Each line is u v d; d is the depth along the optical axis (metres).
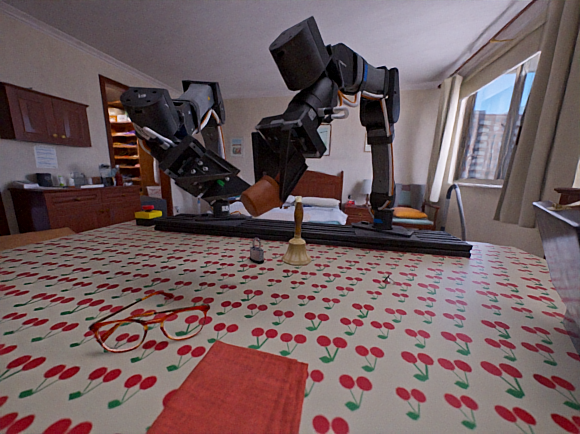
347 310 0.371
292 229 0.743
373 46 2.230
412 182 3.359
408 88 3.129
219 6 1.754
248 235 0.751
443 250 0.645
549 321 0.358
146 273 0.480
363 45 2.219
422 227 2.838
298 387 0.232
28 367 0.248
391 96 0.518
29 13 1.903
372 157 0.633
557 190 0.983
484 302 0.408
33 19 1.962
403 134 3.265
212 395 0.219
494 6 1.667
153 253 0.595
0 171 1.868
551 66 1.301
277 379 0.238
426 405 0.220
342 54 0.363
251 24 1.956
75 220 2.066
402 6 1.695
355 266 0.551
